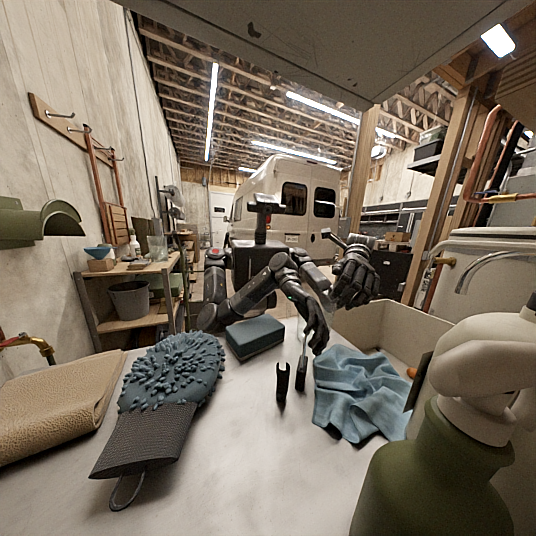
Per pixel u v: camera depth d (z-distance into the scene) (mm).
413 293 2148
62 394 303
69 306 940
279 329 481
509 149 1023
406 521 121
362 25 104
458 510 115
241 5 97
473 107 1713
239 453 250
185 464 236
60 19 1027
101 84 1451
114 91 1690
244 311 521
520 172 1040
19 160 728
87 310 1049
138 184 2194
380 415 299
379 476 141
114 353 401
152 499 205
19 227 604
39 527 183
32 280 747
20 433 232
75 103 1107
